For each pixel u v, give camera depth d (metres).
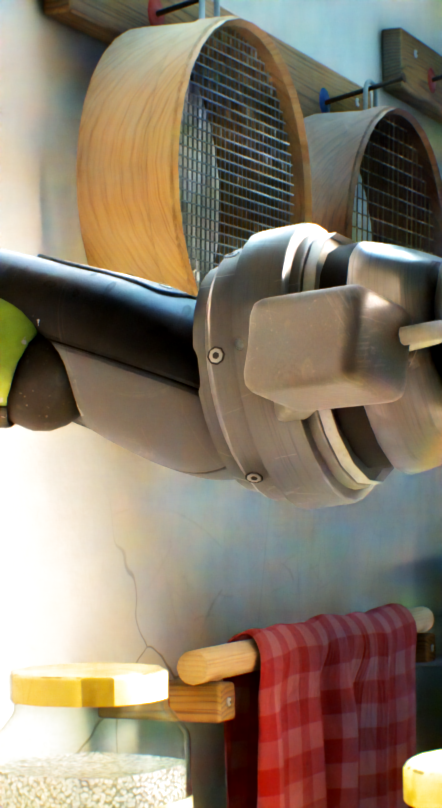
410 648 1.489
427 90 1.815
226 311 0.410
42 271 0.432
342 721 1.338
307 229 0.425
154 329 0.416
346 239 0.435
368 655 1.395
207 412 0.413
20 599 1.112
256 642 1.219
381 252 0.401
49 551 1.147
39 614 1.132
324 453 0.408
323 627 1.337
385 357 0.325
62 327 0.420
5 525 1.100
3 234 1.111
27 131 1.142
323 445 0.406
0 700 1.086
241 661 1.195
